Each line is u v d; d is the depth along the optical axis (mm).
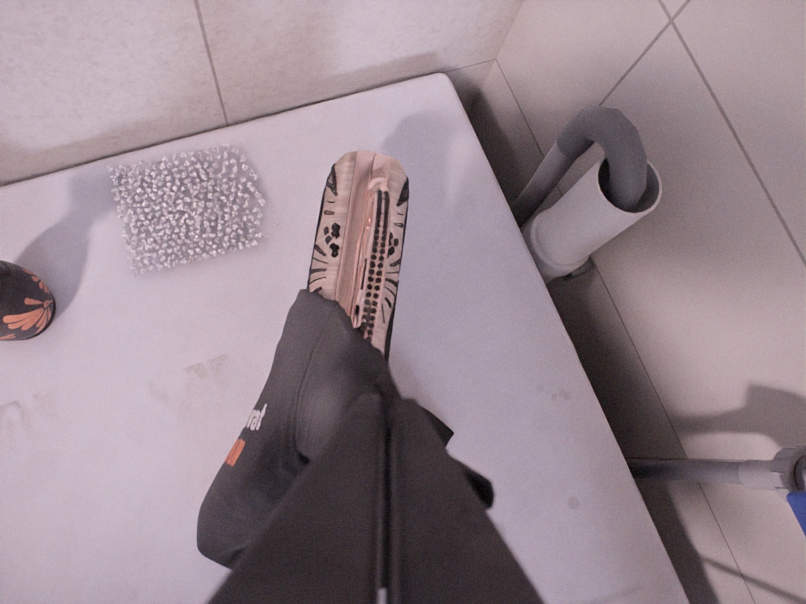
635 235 465
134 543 368
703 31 342
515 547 407
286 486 266
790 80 302
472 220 467
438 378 429
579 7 435
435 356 433
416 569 79
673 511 547
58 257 406
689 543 539
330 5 412
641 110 412
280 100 499
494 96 602
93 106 415
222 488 315
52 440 376
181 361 402
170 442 387
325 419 165
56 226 411
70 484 371
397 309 438
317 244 333
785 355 365
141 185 430
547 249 469
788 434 384
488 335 444
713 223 385
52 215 413
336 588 74
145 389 393
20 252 403
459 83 592
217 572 372
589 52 442
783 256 342
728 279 389
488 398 431
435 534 85
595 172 381
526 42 516
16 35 333
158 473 381
